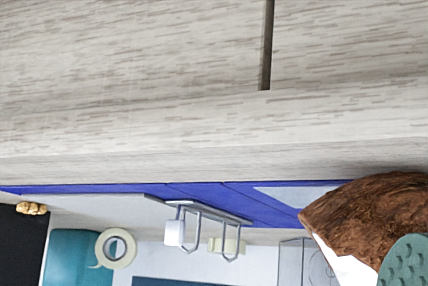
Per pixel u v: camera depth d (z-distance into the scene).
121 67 0.401
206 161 0.351
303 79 0.333
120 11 0.416
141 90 0.387
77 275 0.827
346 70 0.322
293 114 0.297
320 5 0.340
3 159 0.399
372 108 0.278
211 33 0.372
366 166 0.329
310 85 0.330
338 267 0.372
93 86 0.409
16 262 0.625
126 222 0.657
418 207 0.290
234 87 0.353
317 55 0.333
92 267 0.788
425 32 0.306
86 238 0.841
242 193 0.439
